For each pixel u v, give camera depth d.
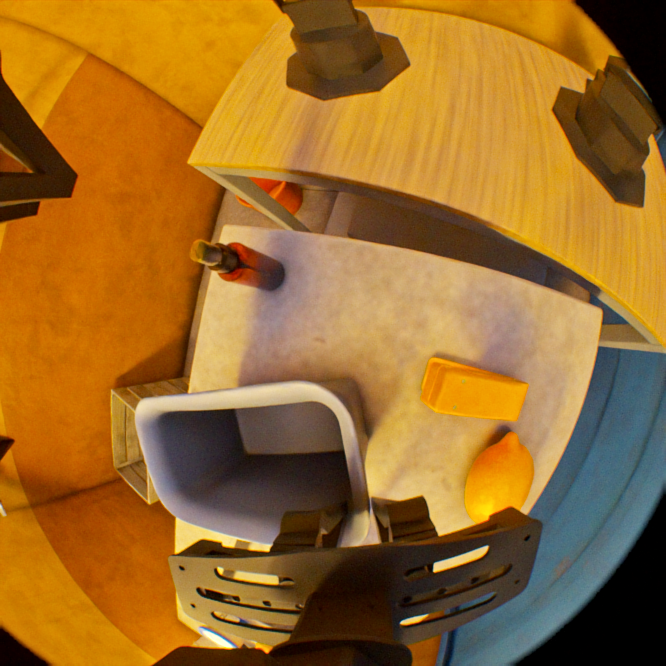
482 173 0.215
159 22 0.426
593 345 0.140
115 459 1.078
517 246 0.224
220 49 0.594
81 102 0.596
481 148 0.212
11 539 0.345
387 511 0.093
